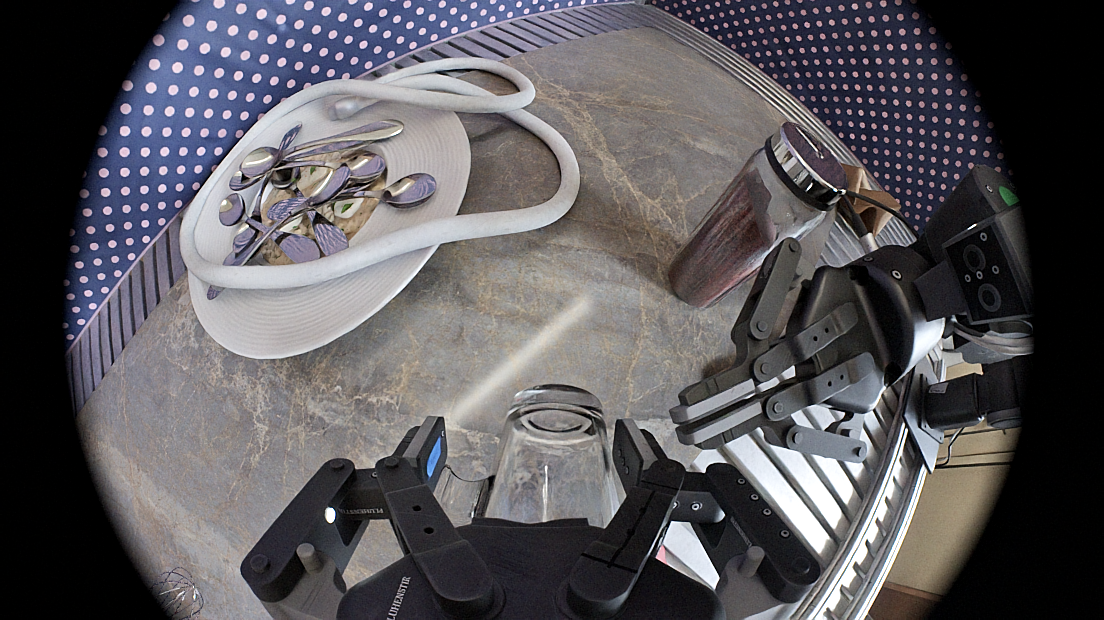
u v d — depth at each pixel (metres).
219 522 0.167
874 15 0.241
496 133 0.332
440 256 0.276
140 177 0.182
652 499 0.080
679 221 0.317
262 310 0.205
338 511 0.088
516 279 0.277
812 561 0.050
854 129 0.427
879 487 0.226
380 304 0.208
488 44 0.409
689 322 0.281
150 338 0.206
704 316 0.285
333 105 0.261
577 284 0.281
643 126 0.363
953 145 0.258
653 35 0.483
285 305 0.210
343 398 0.229
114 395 0.172
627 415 0.249
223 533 0.165
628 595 0.053
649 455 0.112
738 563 0.064
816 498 0.237
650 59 0.437
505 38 0.420
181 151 0.215
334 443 0.216
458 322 0.260
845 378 0.119
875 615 0.529
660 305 0.283
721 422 0.130
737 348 0.151
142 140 0.160
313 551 0.054
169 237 0.250
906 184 0.389
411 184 0.250
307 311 0.209
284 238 0.218
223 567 0.152
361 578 0.181
